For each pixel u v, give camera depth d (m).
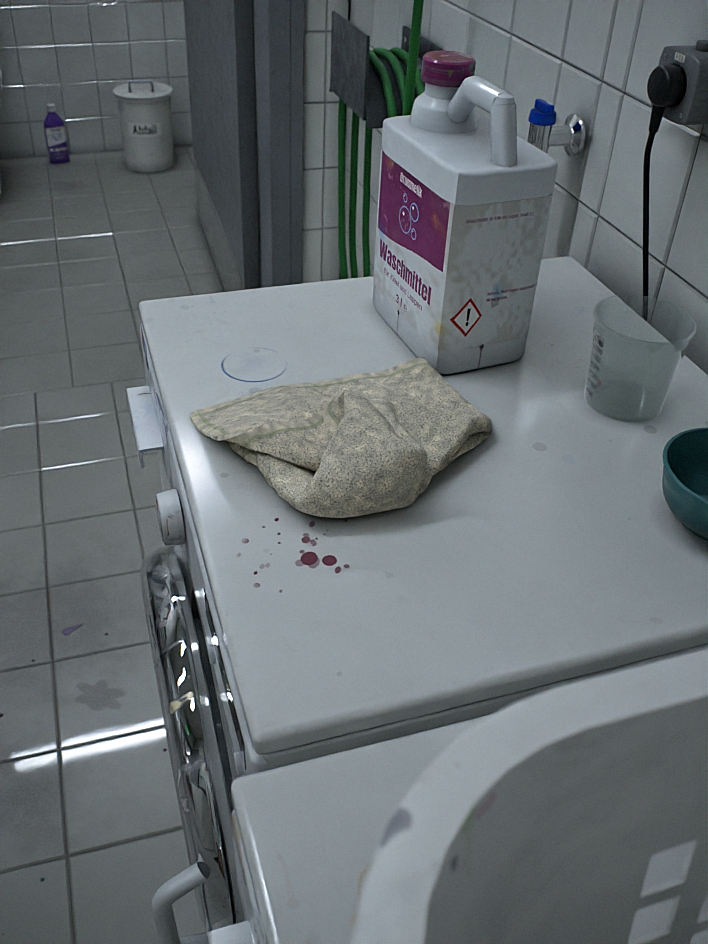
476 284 0.826
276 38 1.835
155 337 0.921
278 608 0.630
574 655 0.606
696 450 0.738
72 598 1.768
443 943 0.244
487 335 0.869
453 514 0.718
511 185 0.776
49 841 1.363
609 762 0.284
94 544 1.893
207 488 0.731
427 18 1.490
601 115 1.059
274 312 0.974
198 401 0.831
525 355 0.923
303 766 0.529
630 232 1.043
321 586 0.648
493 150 0.768
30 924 1.260
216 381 0.860
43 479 2.058
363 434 0.693
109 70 3.642
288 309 0.981
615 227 1.074
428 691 0.577
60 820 1.391
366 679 0.583
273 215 2.075
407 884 0.232
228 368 0.879
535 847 0.288
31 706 1.559
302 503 0.682
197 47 2.650
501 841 0.271
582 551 0.689
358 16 1.811
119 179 3.583
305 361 0.895
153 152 3.609
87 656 1.654
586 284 1.062
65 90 3.637
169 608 0.872
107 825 1.388
